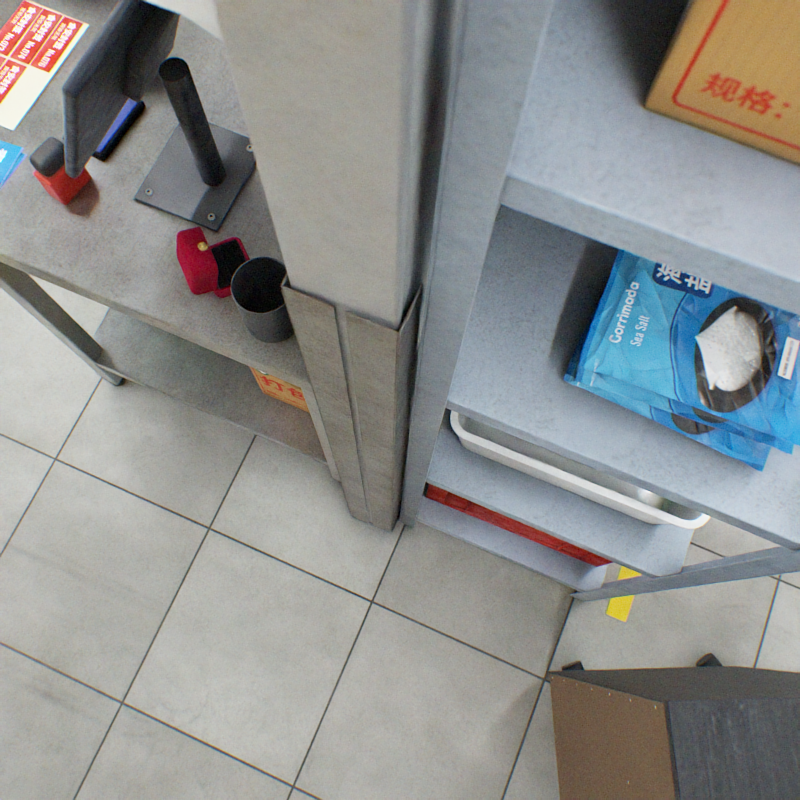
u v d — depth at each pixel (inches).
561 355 30.89
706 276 15.68
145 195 38.27
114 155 39.24
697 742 34.18
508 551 61.95
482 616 65.03
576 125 15.62
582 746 50.26
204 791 61.25
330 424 36.70
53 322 56.15
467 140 14.60
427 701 63.10
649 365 27.33
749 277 15.11
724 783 33.69
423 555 66.55
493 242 32.39
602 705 45.29
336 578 66.03
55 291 74.11
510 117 13.51
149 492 68.32
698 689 41.39
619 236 15.66
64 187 37.38
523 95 12.88
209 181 38.00
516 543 62.14
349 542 66.92
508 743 62.13
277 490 68.30
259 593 65.70
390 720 62.69
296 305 23.27
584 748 49.75
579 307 31.49
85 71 25.61
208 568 66.35
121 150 39.32
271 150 15.84
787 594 65.40
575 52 16.14
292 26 12.06
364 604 65.38
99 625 65.02
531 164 15.35
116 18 26.18
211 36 41.37
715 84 14.36
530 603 65.32
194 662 64.10
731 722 34.41
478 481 46.13
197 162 36.62
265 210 38.25
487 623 64.86
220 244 36.87
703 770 33.85
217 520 67.55
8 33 41.39
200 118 33.73
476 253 18.42
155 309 36.72
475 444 43.60
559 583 65.79
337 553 66.65
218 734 62.47
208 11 15.25
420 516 62.82
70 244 37.77
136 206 38.36
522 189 15.57
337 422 35.67
